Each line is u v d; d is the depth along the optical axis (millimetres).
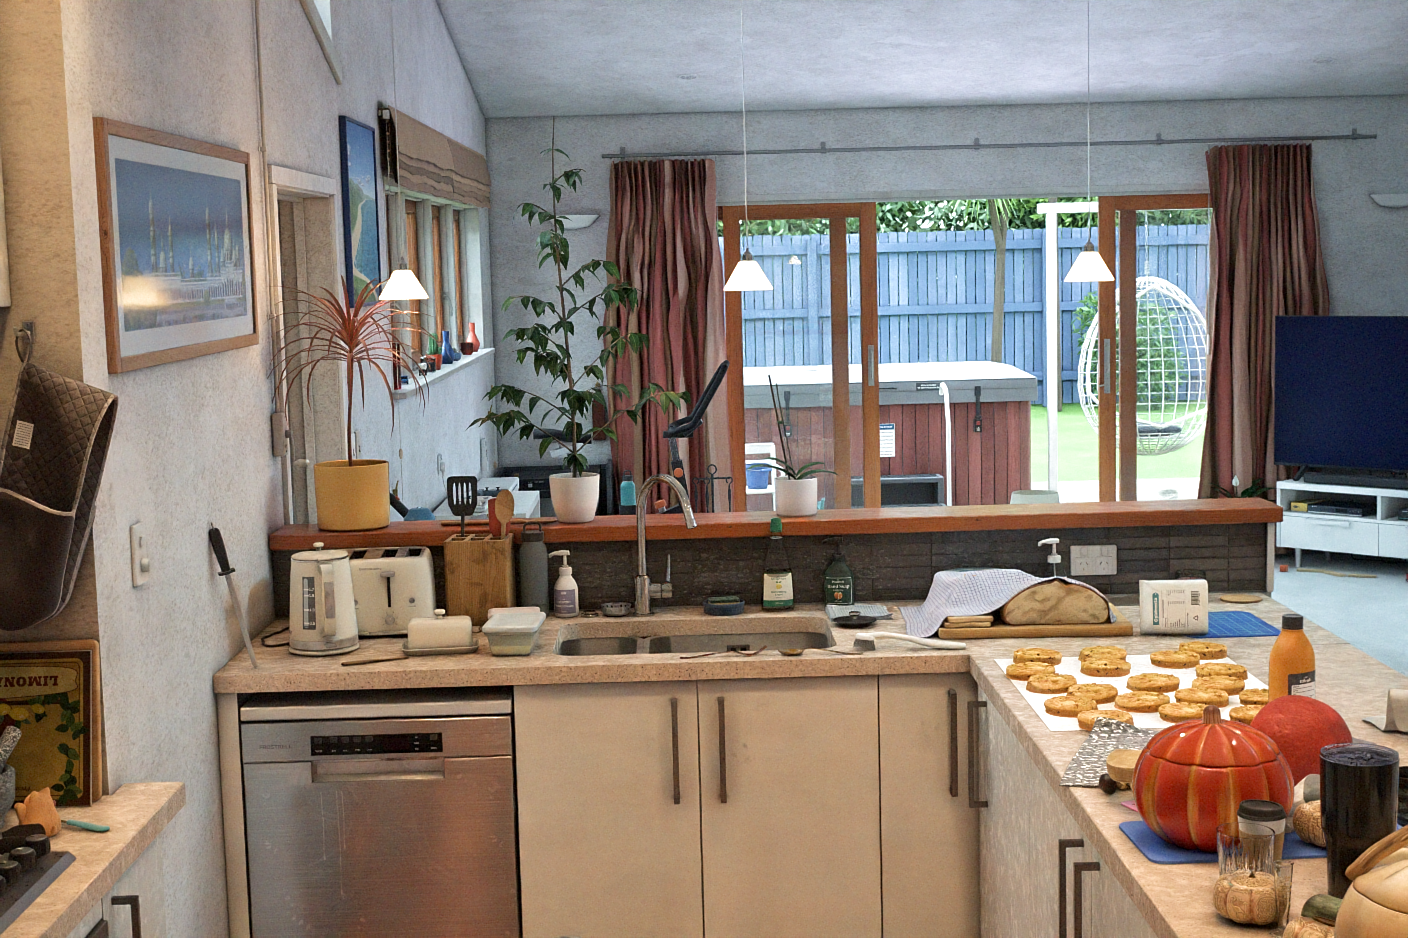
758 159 10956
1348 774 2571
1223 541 4970
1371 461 10576
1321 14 9367
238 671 4329
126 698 3456
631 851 4369
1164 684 3877
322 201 5908
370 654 4480
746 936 4395
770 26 9308
